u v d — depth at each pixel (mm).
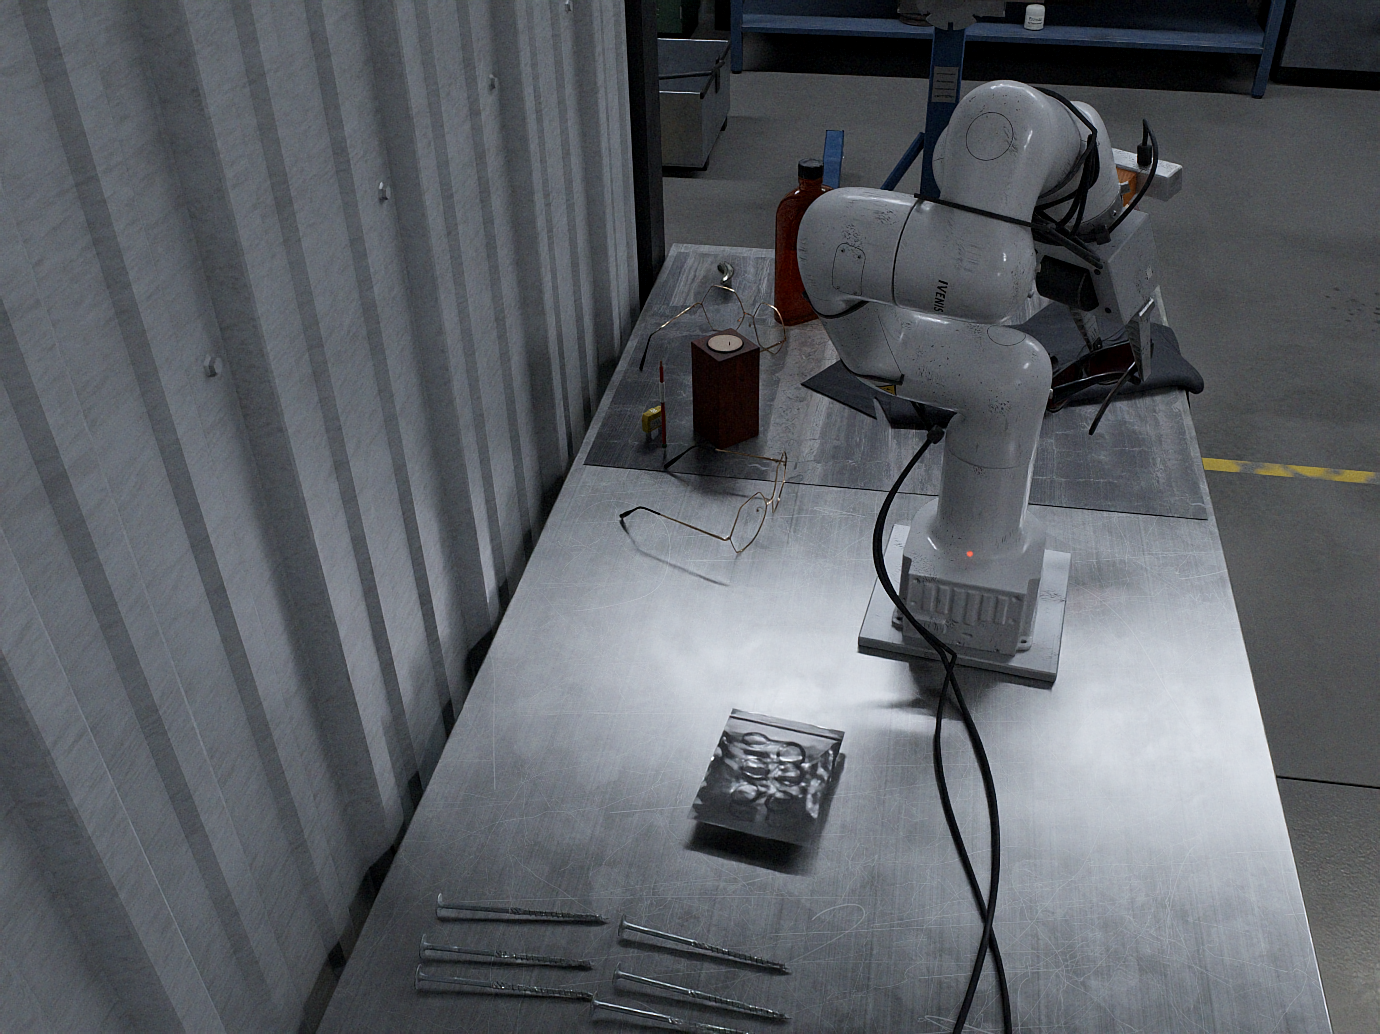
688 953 925
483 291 1179
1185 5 5362
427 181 968
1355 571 2653
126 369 648
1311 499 2859
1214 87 5108
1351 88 5091
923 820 1019
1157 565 1270
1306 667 2426
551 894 969
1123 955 916
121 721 672
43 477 590
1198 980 897
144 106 640
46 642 573
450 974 914
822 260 909
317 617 871
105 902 645
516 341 1292
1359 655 2449
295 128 798
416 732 1093
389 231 956
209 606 751
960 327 1063
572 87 1404
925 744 1085
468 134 1100
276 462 793
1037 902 954
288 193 786
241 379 753
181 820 739
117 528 642
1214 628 1194
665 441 1425
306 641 878
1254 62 5364
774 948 927
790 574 1270
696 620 1218
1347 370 3309
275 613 834
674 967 916
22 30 547
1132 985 896
